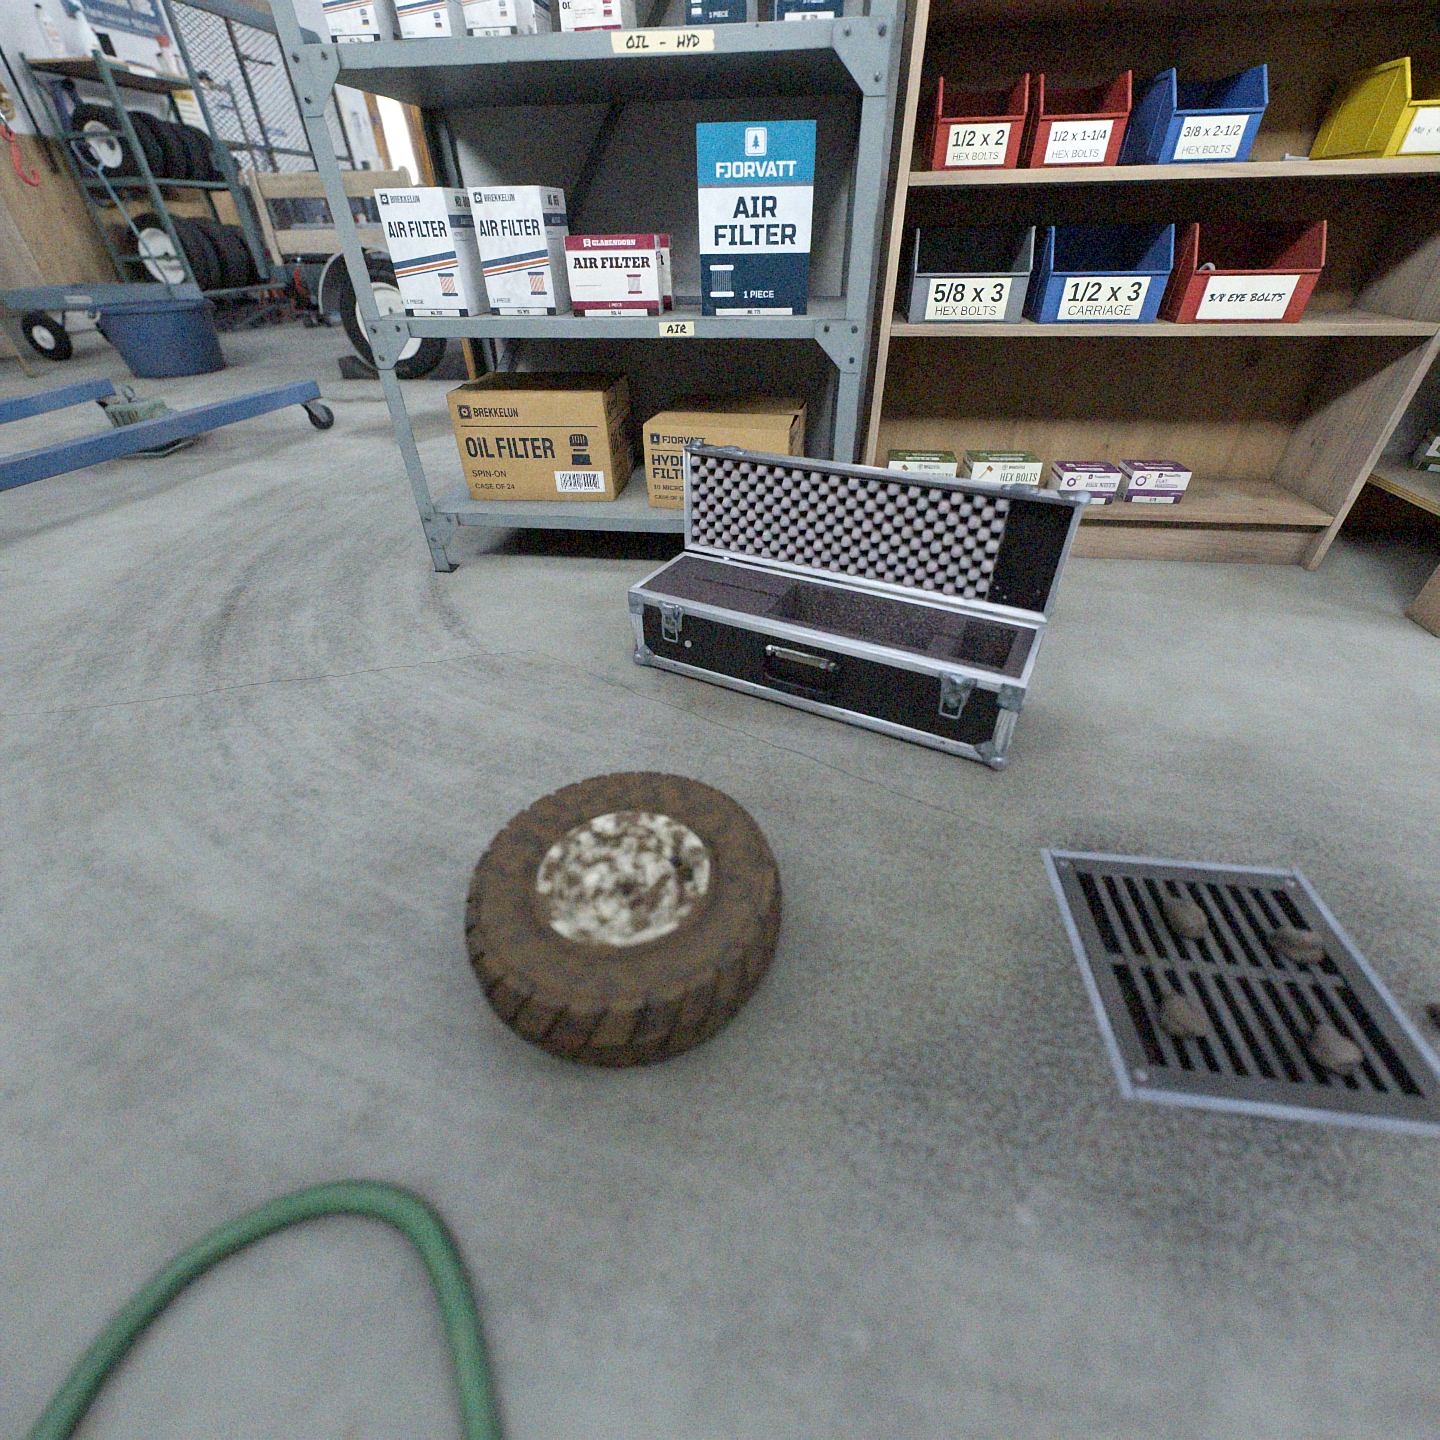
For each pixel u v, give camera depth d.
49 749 1.026
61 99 4.370
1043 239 1.277
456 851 0.846
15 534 1.763
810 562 1.148
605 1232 0.524
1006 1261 0.506
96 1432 0.442
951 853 0.832
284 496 1.986
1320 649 1.208
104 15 4.673
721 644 1.080
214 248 5.090
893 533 1.049
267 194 3.248
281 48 3.498
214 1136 0.584
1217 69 1.220
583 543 1.661
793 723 1.052
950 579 1.049
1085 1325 0.477
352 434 2.575
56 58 4.151
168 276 4.974
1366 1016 0.662
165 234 4.769
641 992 0.572
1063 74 1.248
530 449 1.430
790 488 1.091
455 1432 0.439
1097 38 1.216
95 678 1.188
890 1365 0.461
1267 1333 0.472
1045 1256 0.508
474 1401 0.436
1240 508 1.452
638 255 1.159
